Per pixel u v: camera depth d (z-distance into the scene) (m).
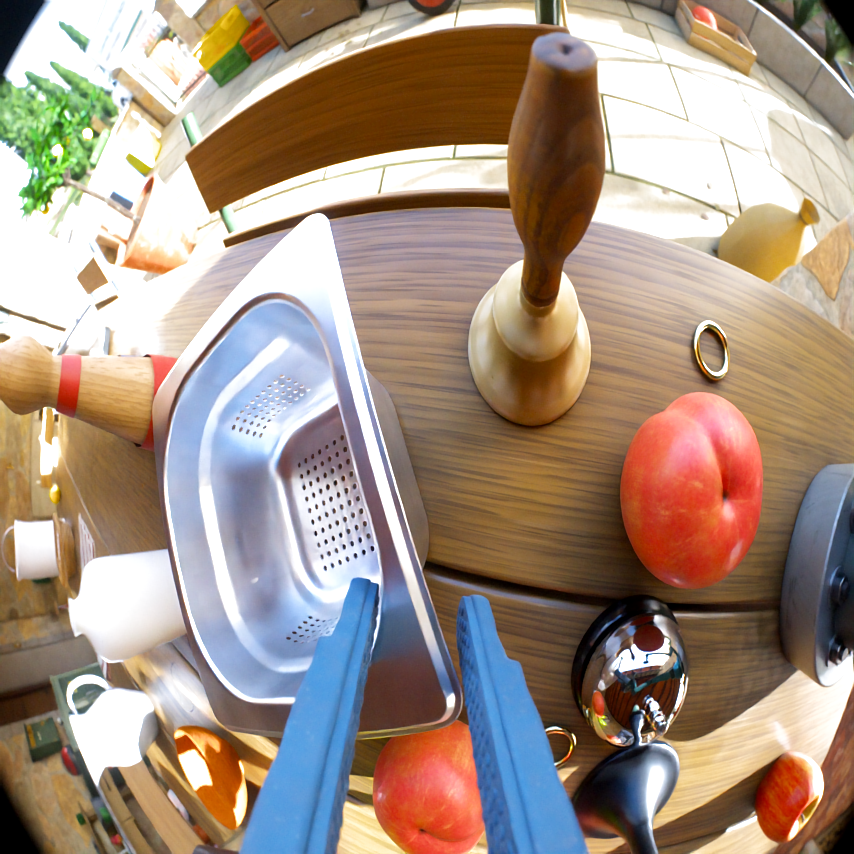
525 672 0.173
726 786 0.108
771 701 0.107
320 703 0.056
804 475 0.120
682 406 0.117
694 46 0.737
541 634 0.173
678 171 0.800
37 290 0.515
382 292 0.217
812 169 0.509
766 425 0.136
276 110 0.194
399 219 0.219
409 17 1.211
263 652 0.145
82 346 0.290
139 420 0.156
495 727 0.059
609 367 0.174
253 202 1.349
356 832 0.193
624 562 0.163
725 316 0.150
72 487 0.490
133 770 0.293
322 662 0.068
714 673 0.133
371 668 0.092
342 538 0.211
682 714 0.137
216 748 0.204
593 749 0.154
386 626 0.092
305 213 0.277
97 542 0.383
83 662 1.597
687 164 0.787
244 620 0.153
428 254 0.210
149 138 1.955
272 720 0.103
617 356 0.173
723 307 0.151
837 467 0.093
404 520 0.096
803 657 0.083
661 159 0.821
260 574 0.181
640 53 0.843
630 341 0.171
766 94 0.588
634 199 0.853
